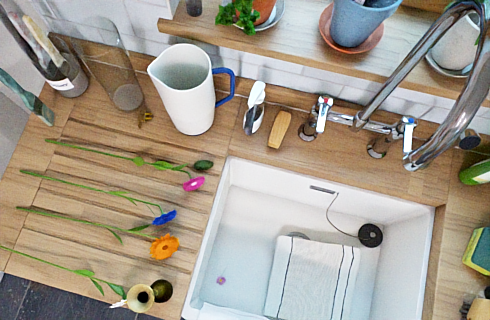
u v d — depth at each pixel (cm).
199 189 73.9
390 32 61.5
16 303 154.8
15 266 69.8
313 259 91.9
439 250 70.3
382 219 93.6
